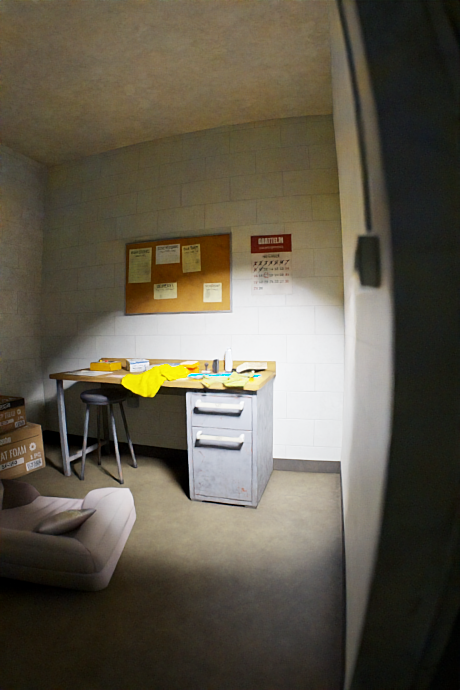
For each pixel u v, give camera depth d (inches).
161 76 74.45
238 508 76.88
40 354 120.63
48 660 30.80
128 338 110.81
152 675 31.26
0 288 101.95
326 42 61.97
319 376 95.66
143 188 107.99
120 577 50.53
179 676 31.46
